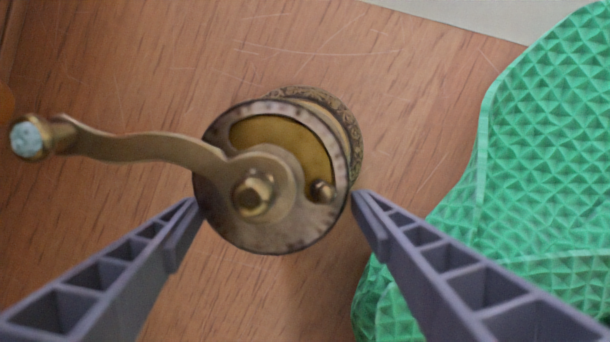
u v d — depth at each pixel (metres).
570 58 0.155
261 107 0.088
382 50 0.164
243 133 0.089
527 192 0.163
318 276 0.180
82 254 0.188
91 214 0.184
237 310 0.185
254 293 0.183
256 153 0.078
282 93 0.141
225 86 0.171
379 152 0.170
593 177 0.161
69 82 0.176
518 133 0.161
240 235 0.092
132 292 0.058
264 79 0.169
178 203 0.097
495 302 0.057
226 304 0.185
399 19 0.161
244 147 0.088
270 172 0.078
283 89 0.145
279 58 0.167
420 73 0.164
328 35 0.165
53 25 0.173
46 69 0.176
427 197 0.171
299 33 0.165
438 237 0.071
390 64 0.164
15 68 0.177
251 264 0.181
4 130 0.182
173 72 0.172
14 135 0.069
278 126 0.088
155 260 0.069
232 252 0.181
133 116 0.176
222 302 0.185
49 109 0.179
